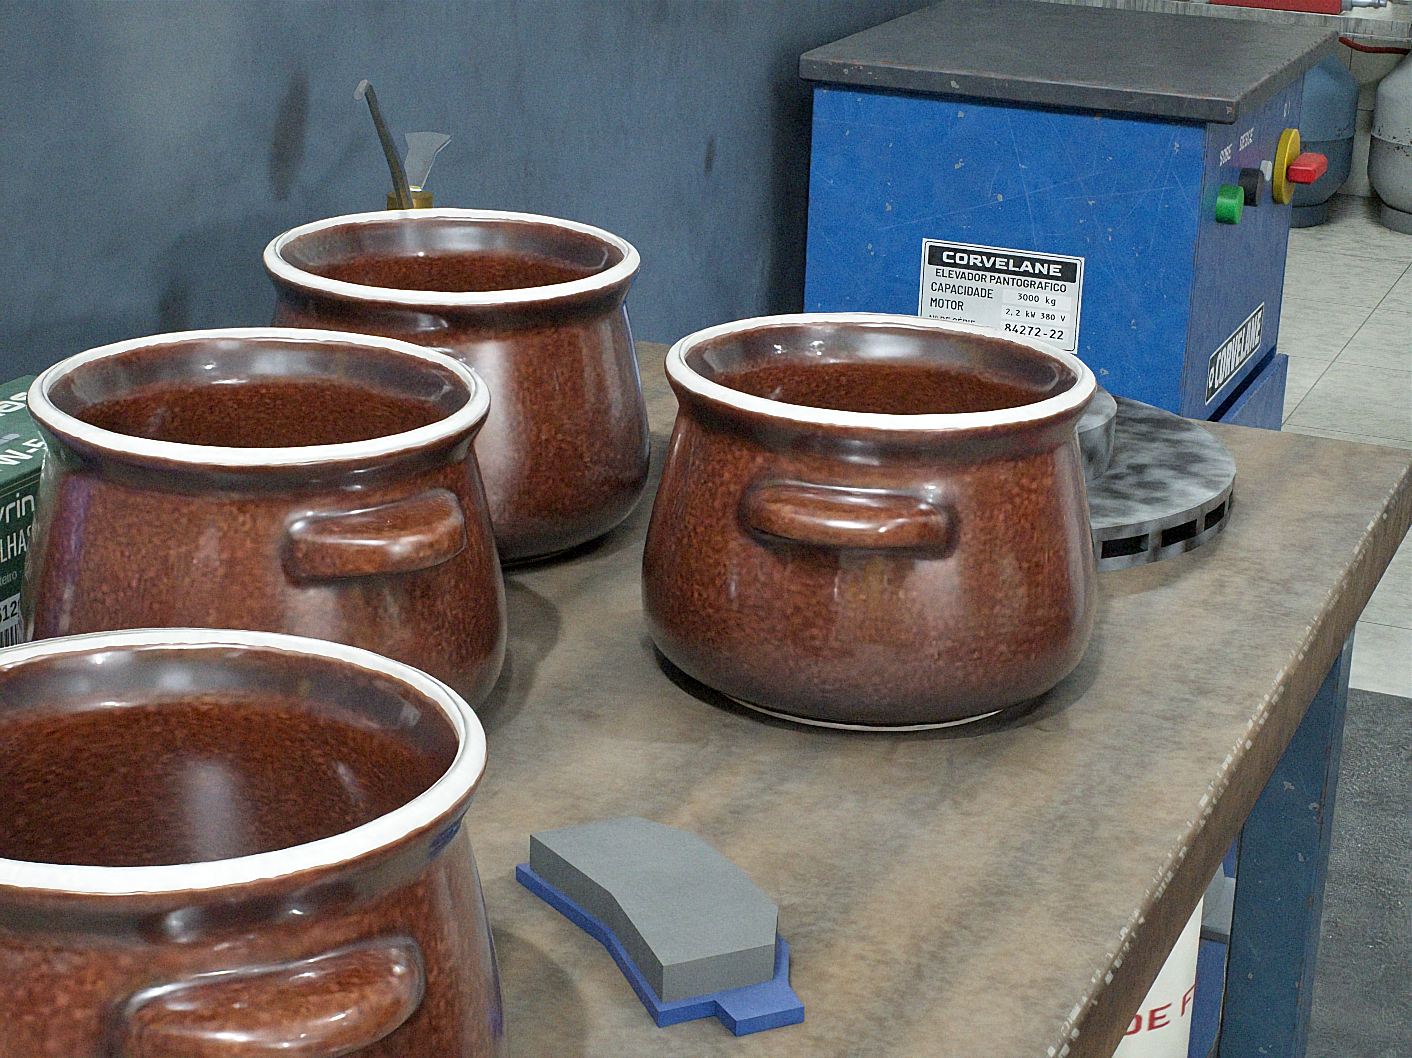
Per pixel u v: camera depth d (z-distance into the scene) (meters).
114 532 0.913
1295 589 1.168
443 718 0.698
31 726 0.724
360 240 1.227
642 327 1.848
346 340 1.033
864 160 1.996
